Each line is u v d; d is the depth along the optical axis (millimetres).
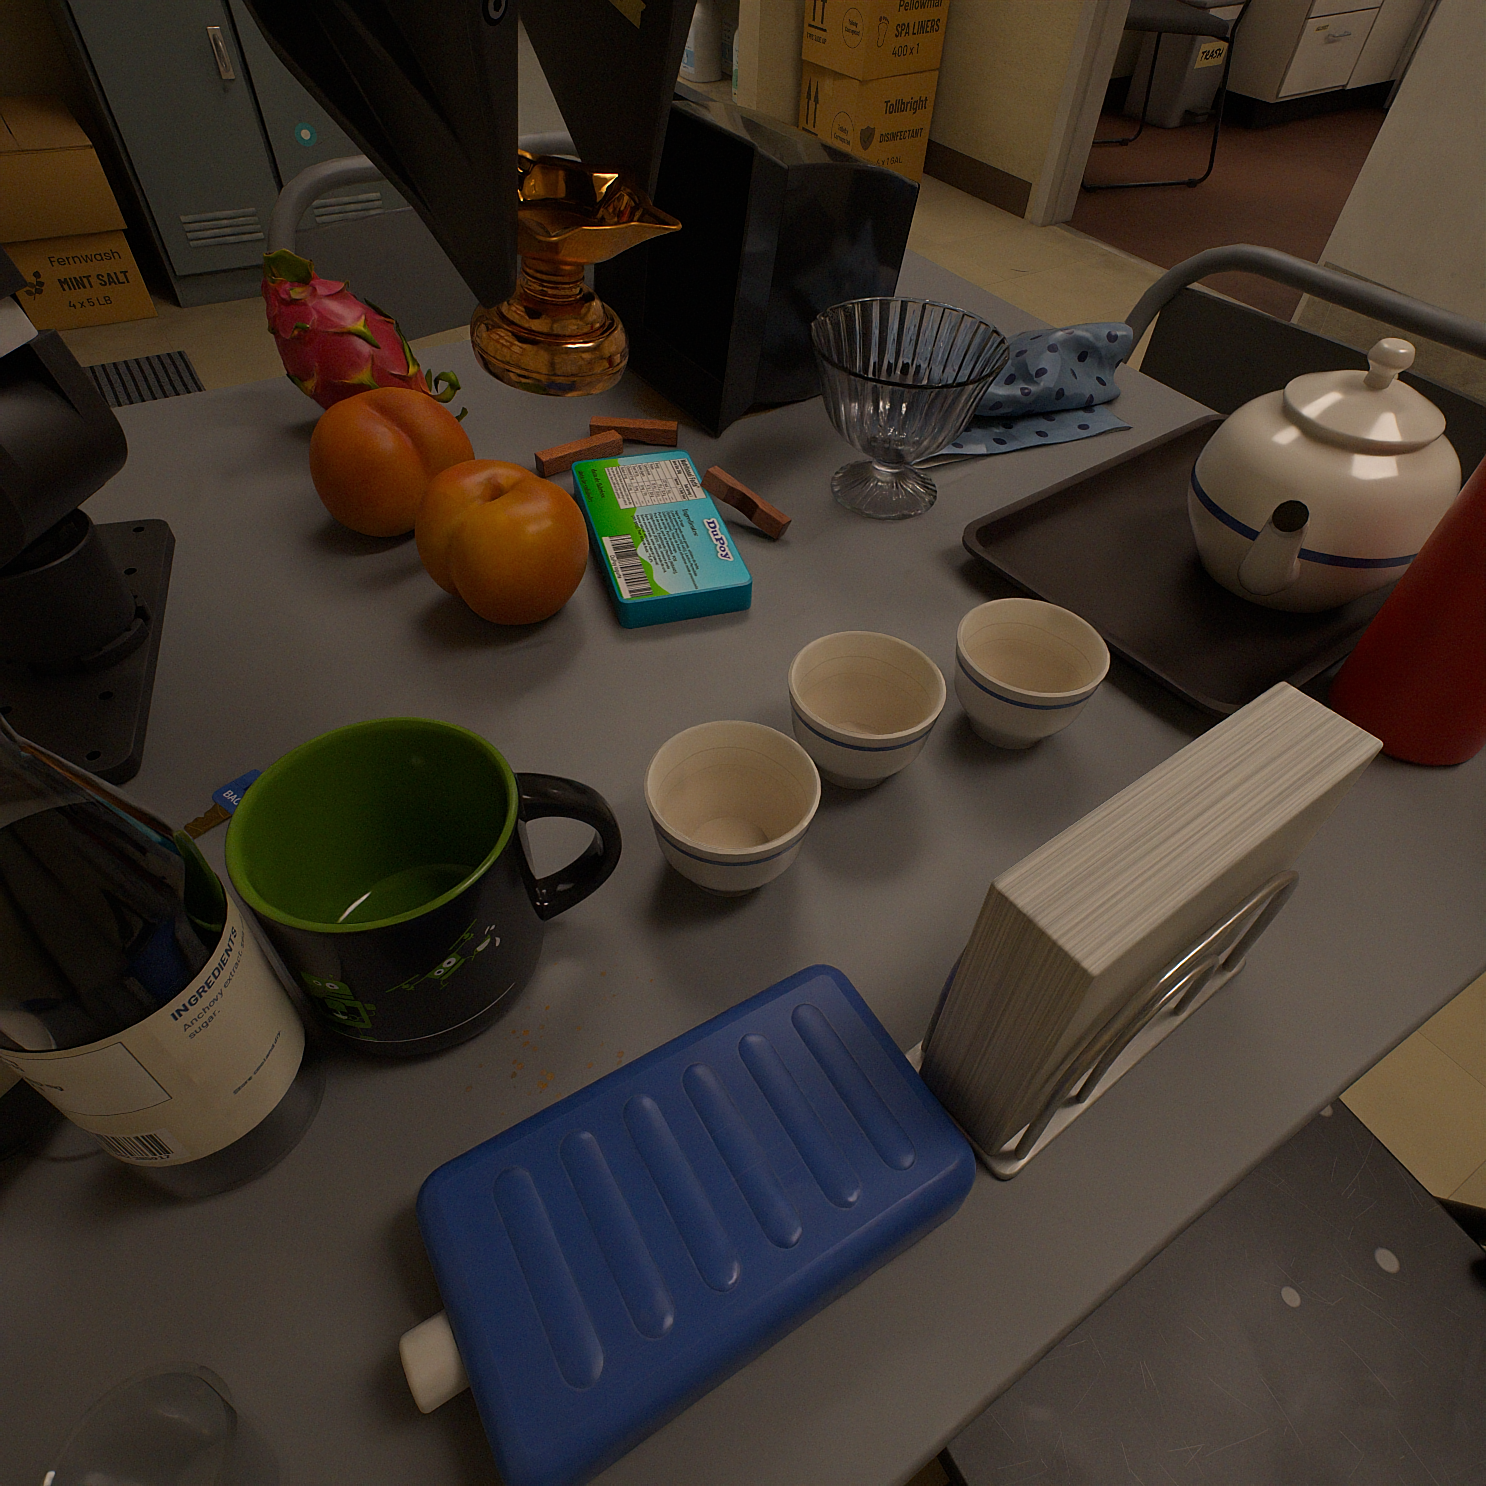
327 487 539
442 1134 339
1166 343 943
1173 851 280
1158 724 501
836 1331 304
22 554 434
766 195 593
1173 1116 357
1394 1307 580
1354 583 523
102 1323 298
